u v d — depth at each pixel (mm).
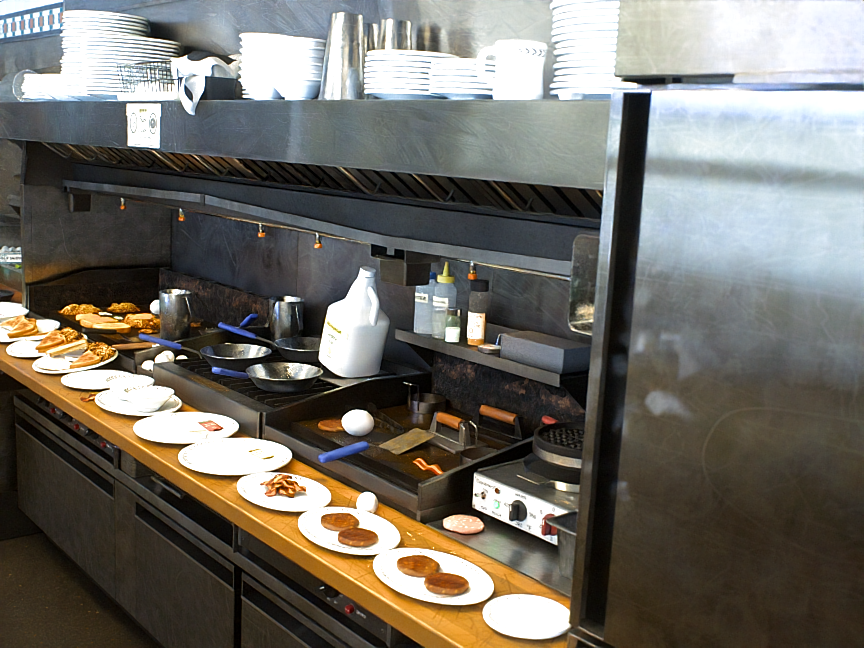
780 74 1111
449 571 1742
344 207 2442
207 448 2337
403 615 1606
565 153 1509
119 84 2799
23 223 3743
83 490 3288
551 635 1517
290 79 2139
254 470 2176
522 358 2324
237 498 2068
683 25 1223
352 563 1780
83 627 3285
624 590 1363
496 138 1622
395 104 1817
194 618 2702
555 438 2021
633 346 1321
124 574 3069
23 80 3657
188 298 3306
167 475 2263
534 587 1720
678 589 1292
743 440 1201
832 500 1117
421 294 2627
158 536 2844
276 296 3308
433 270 2850
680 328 1261
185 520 2706
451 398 2709
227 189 2886
